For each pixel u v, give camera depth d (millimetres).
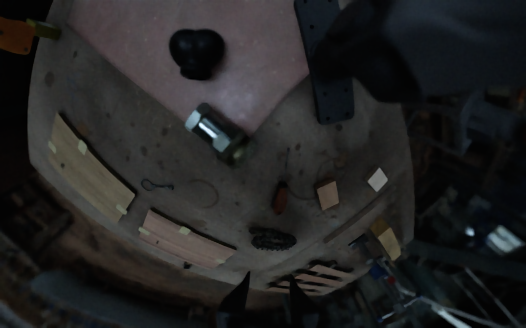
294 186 274
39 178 698
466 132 458
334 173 275
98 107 144
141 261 1605
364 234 386
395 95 84
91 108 141
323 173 270
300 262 439
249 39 153
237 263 385
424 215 1336
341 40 82
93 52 105
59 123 121
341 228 367
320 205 295
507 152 415
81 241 1278
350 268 588
